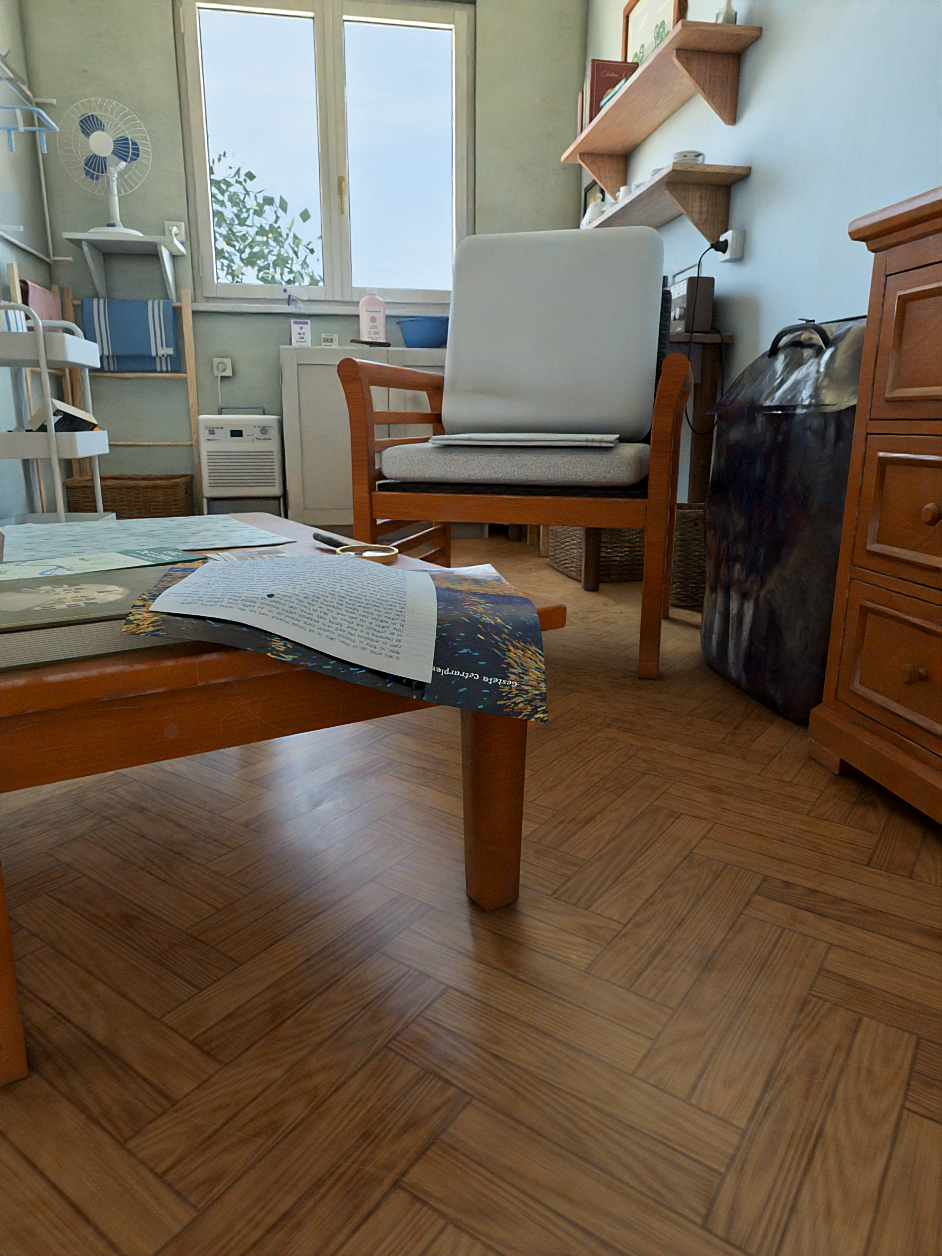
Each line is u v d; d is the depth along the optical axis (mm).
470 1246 494
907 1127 579
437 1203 521
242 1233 501
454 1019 681
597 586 2400
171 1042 655
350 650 632
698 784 1125
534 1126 579
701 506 2336
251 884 878
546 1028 672
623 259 1833
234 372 3520
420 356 3205
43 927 802
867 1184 536
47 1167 545
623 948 774
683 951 770
